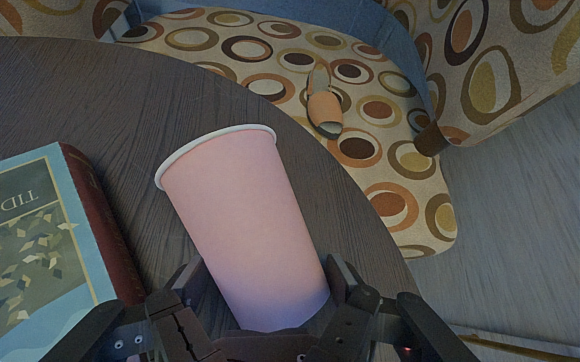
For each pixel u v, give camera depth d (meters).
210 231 0.128
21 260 0.129
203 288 0.140
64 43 0.257
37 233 0.136
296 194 0.218
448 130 0.354
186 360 0.067
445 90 0.362
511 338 0.345
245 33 0.501
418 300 0.104
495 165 0.423
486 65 0.297
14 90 0.221
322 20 1.089
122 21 0.663
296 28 0.557
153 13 1.135
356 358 0.070
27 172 0.151
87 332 0.081
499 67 0.279
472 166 0.471
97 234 0.143
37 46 0.249
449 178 0.525
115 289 0.130
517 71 0.262
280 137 0.245
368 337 0.086
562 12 0.224
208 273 0.176
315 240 0.201
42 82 0.230
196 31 0.483
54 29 0.272
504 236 0.386
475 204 0.449
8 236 0.133
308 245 0.143
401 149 0.432
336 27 1.109
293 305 0.122
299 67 0.482
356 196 0.227
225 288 0.130
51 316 0.120
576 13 0.216
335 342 0.074
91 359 0.076
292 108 0.426
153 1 1.086
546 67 0.242
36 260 0.130
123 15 0.669
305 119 0.417
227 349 0.077
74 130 0.212
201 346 0.071
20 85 0.224
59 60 0.245
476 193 0.451
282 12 1.077
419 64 0.758
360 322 0.083
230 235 0.125
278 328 0.120
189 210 0.132
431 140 0.407
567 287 0.299
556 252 0.316
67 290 0.126
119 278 0.136
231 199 0.127
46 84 0.229
